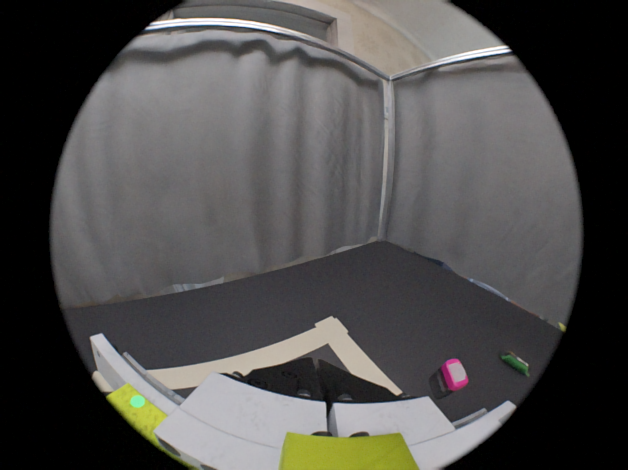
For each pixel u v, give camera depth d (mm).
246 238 384
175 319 230
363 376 169
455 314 244
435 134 362
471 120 256
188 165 264
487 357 131
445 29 368
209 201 321
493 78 141
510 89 119
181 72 170
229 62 215
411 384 142
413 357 183
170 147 232
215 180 317
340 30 448
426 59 722
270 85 288
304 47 267
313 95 345
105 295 191
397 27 511
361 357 200
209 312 270
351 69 354
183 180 270
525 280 186
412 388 136
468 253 343
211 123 261
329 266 459
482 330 184
